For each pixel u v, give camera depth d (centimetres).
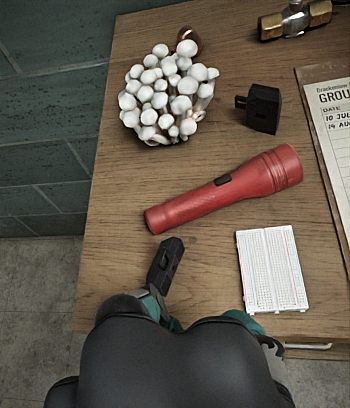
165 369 12.5
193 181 41.5
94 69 69.4
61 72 70.6
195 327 14.3
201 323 14.4
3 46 66.3
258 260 34.9
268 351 19.0
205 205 36.8
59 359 128.2
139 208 41.7
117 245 40.4
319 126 40.0
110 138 47.5
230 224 38.1
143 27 55.6
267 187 35.6
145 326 14.0
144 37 54.5
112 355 12.8
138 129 41.2
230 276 35.8
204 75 39.1
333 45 45.0
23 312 139.6
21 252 151.9
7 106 80.4
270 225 37.0
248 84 45.7
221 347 13.2
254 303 33.3
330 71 43.1
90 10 58.6
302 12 44.4
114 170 45.0
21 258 150.6
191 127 38.6
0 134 89.9
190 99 40.1
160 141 41.6
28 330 135.9
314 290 33.3
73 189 113.2
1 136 90.6
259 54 47.4
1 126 87.0
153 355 12.8
